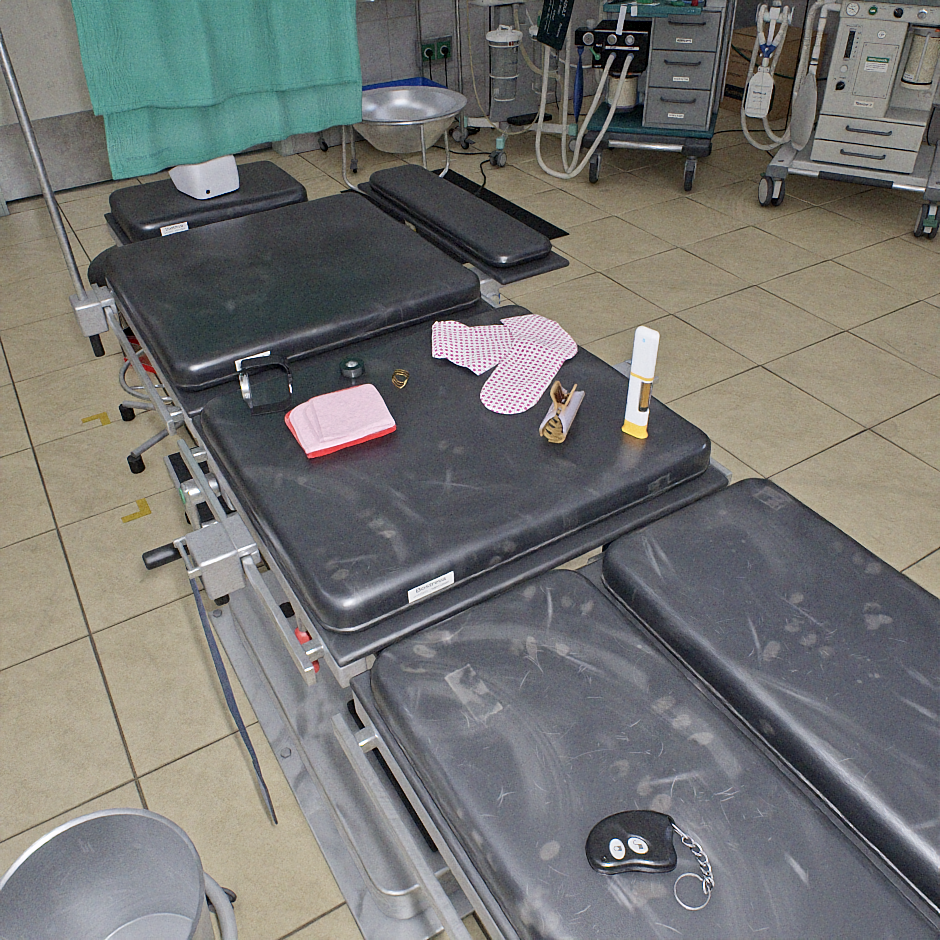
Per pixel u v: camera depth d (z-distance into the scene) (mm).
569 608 750
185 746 1617
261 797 1528
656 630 766
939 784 604
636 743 641
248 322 1191
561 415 941
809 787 647
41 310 3112
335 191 4019
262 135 1420
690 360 2701
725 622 732
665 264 3276
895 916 532
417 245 1392
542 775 621
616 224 3606
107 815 1124
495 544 830
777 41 3498
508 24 4137
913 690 670
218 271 1332
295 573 816
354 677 756
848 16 3207
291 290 1271
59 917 1144
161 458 2358
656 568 785
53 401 2609
